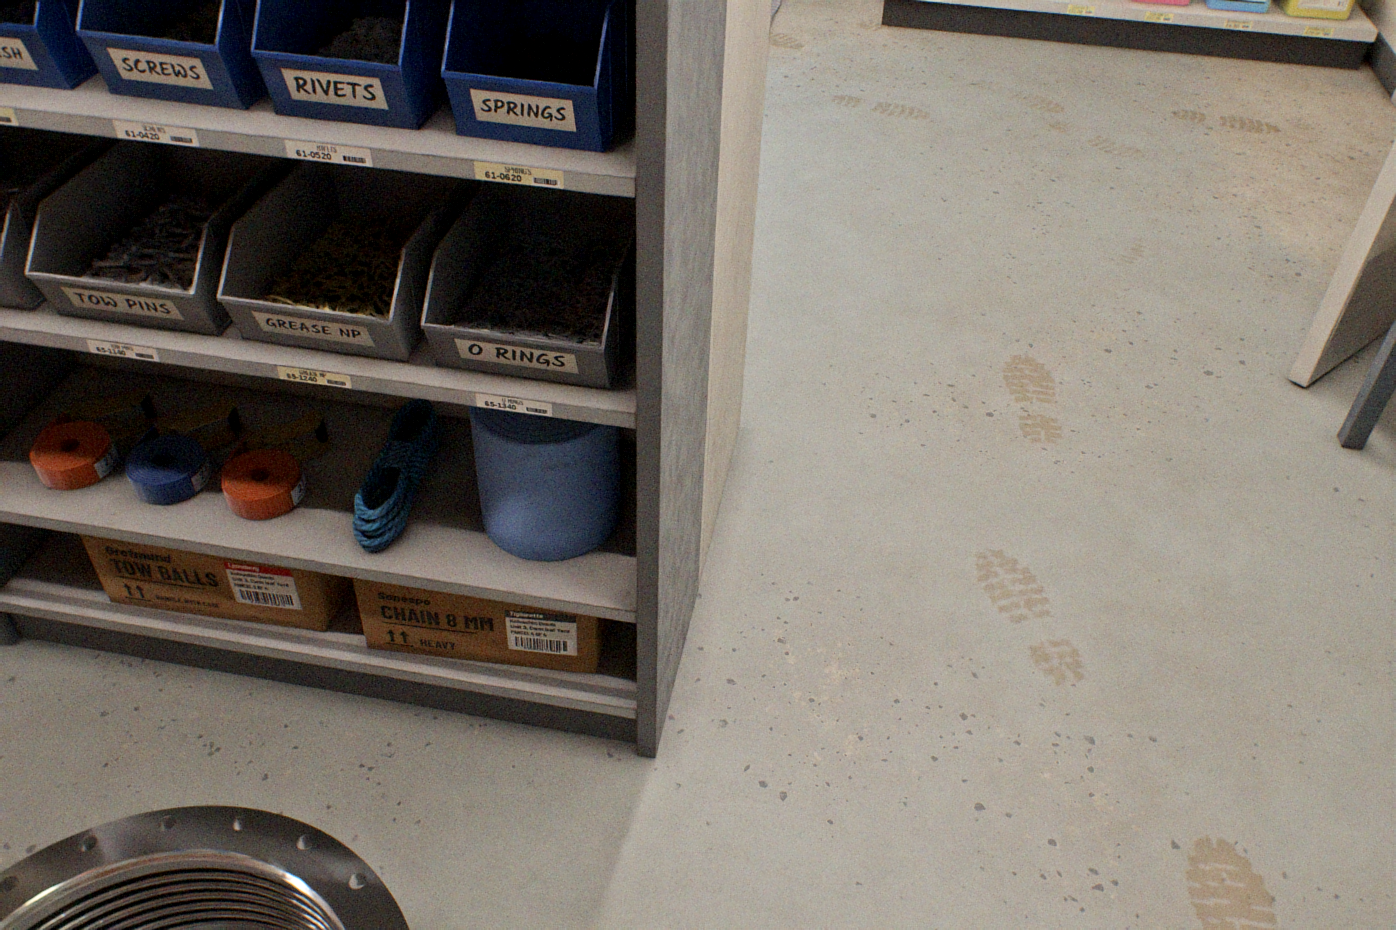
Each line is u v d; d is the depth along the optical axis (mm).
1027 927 1479
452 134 1139
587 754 1660
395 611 1604
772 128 3321
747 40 1515
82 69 1203
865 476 2152
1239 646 1858
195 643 1691
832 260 2757
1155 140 3340
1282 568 1998
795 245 2806
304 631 1690
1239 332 2570
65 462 1594
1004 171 3154
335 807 1581
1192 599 1935
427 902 1480
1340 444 2267
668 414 1303
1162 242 2876
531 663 1645
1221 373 2446
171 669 1754
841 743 1689
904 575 1957
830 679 1780
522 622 1587
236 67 1141
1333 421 2328
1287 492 2154
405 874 1509
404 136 1132
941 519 2067
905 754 1678
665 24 979
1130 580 1964
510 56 1222
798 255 2770
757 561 1971
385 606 1600
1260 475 2190
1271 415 2337
